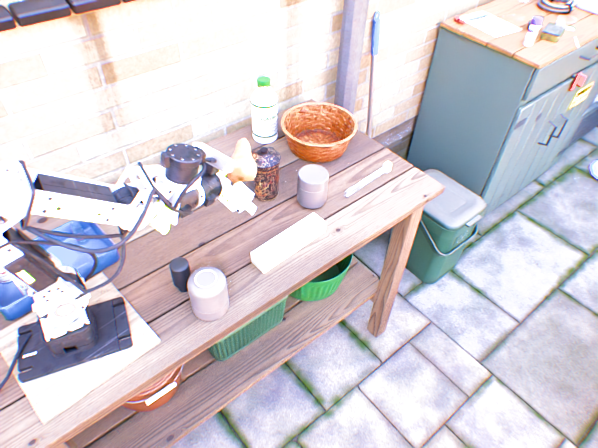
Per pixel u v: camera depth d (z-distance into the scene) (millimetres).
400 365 1827
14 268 737
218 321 1016
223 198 915
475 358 1861
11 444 831
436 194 1340
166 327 1002
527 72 1735
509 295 2079
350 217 1251
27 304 1000
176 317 1019
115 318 991
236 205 936
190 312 1029
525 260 2224
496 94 1870
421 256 2033
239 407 1693
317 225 1222
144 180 804
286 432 1638
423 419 1685
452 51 1937
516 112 1848
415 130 2289
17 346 951
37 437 840
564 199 2535
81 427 866
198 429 1635
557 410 1725
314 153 1363
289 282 1095
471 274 2154
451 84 2012
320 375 1788
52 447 844
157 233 1188
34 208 689
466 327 1956
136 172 828
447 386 1774
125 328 975
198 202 895
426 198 1314
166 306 1038
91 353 934
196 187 839
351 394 1739
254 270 1116
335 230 1216
